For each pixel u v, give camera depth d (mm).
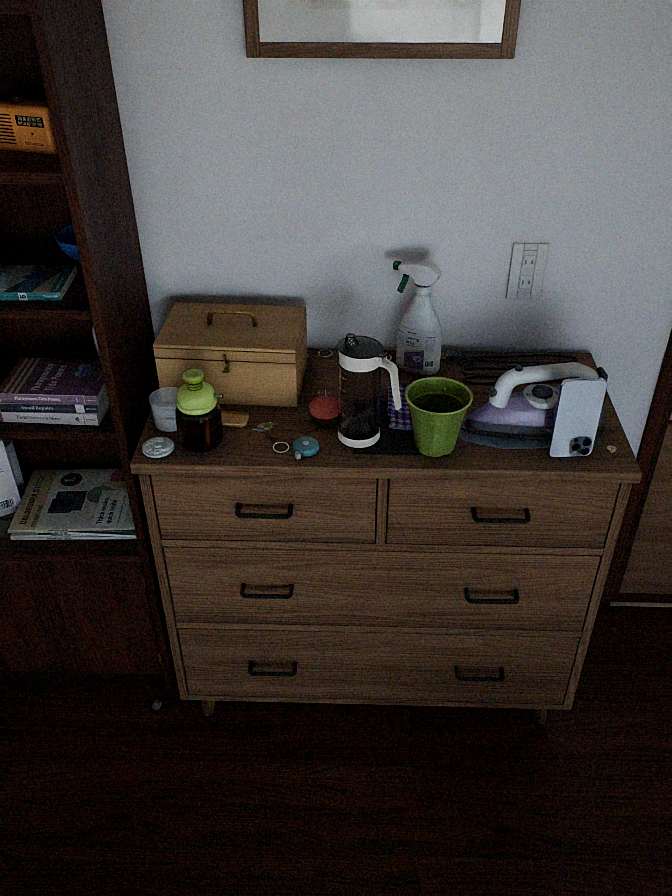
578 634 1702
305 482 1480
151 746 1906
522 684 1804
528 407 1483
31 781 1838
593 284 1684
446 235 1631
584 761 1874
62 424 1596
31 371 1628
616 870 1680
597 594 1630
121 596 1836
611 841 1727
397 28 1398
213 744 1909
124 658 1965
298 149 1540
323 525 1542
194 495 1507
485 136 1516
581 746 1904
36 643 1942
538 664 1762
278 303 1732
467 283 1691
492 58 1415
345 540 1563
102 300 1417
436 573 1608
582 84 1458
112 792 1816
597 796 1807
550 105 1481
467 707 1988
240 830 1746
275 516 1485
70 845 1723
